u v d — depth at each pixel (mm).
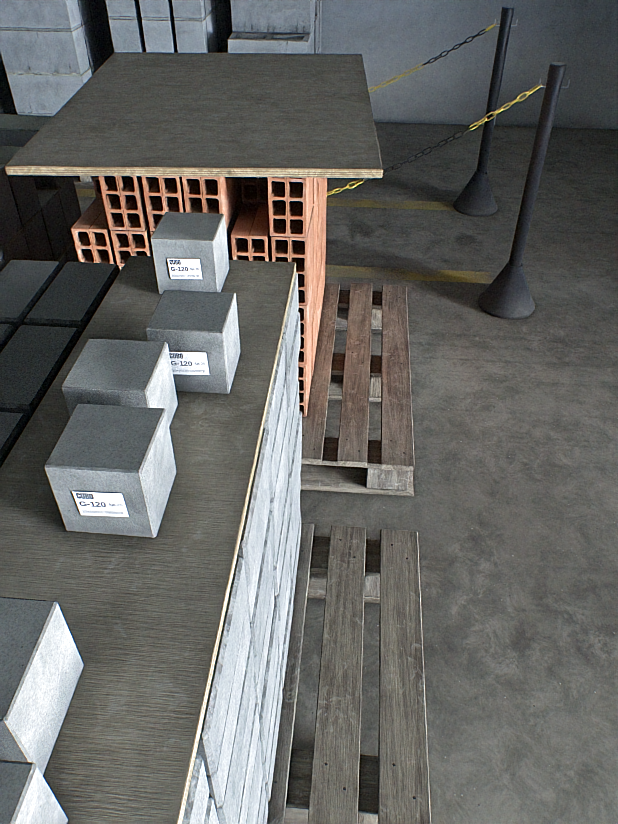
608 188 3712
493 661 1581
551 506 1948
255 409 893
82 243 1723
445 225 3352
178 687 601
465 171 3893
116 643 634
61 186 2343
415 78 4369
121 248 1708
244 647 782
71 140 1560
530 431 2193
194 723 577
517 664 1576
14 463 814
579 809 1341
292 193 1607
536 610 1686
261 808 1088
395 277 2955
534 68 4276
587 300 2814
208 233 1063
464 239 3236
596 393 2344
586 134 4384
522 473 2048
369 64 4338
